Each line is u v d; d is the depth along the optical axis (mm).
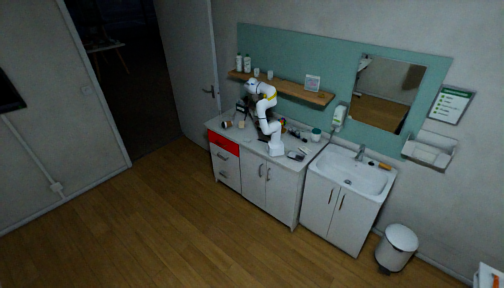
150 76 5727
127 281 1977
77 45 2209
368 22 1574
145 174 3009
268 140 2170
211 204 2639
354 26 1638
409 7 1406
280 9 1924
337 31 1724
